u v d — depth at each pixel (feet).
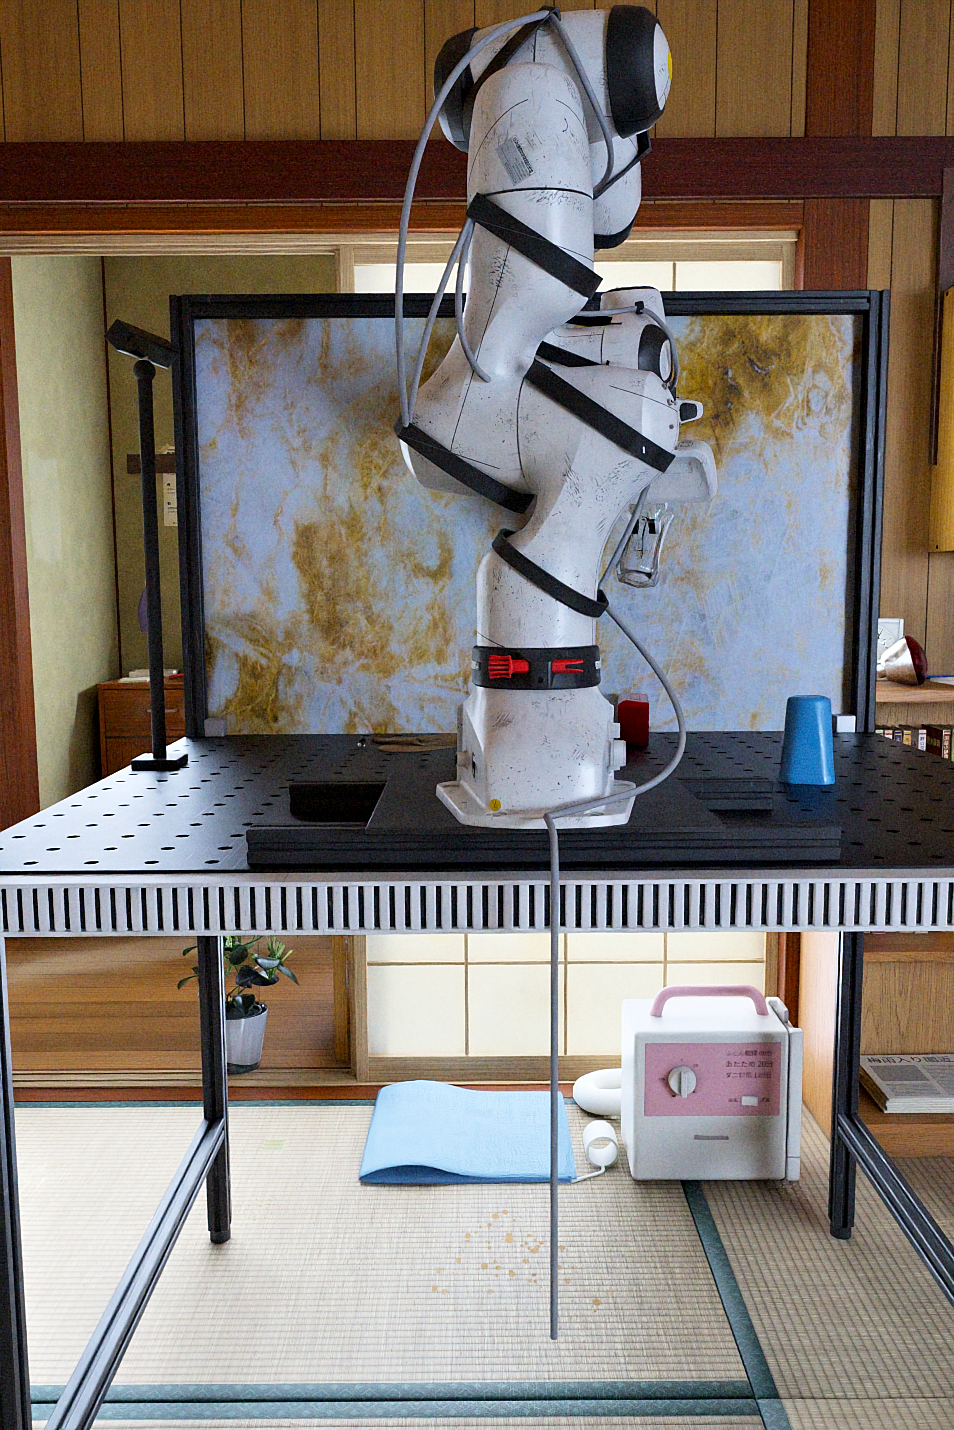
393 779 3.761
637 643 3.438
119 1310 4.415
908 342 7.286
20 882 2.970
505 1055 7.963
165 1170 6.812
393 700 5.848
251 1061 8.146
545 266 3.087
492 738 3.117
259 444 5.696
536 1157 6.871
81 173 7.092
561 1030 7.988
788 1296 5.567
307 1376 5.025
